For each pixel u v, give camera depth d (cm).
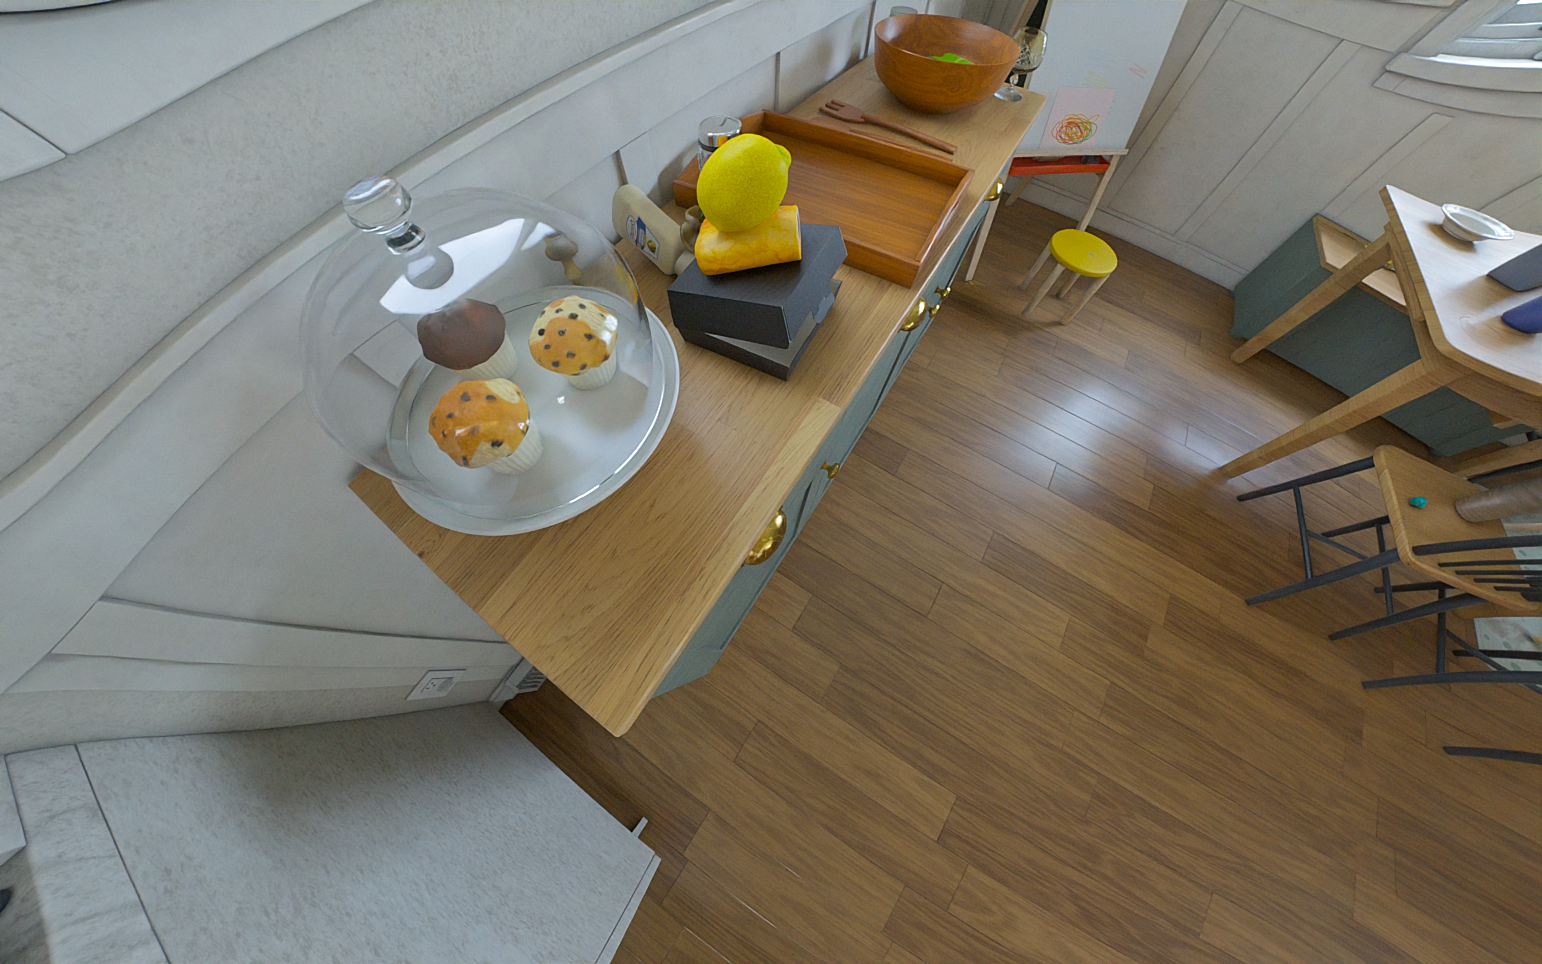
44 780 26.1
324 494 44.0
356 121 30.4
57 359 21.3
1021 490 133.9
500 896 51.8
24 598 23.4
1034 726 104.4
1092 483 134.6
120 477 26.5
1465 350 66.1
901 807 97.6
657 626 37.7
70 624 26.3
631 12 44.6
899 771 101.1
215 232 26.3
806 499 83.4
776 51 67.3
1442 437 130.6
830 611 118.7
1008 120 78.3
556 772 91.3
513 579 39.7
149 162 21.2
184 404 28.8
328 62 26.6
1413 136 103.9
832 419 47.1
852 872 91.9
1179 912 83.2
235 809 36.7
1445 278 76.8
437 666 76.7
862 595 120.5
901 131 73.8
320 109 27.9
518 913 51.1
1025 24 115.9
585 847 73.6
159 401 27.1
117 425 24.5
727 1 52.2
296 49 24.6
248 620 41.5
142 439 27.0
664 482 43.9
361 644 57.2
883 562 124.5
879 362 69.3
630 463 32.8
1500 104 92.3
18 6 14.5
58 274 19.9
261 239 29.1
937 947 84.4
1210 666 108.5
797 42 71.7
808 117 77.7
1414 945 75.1
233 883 30.5
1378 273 120.2
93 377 23.4
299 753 49.7
